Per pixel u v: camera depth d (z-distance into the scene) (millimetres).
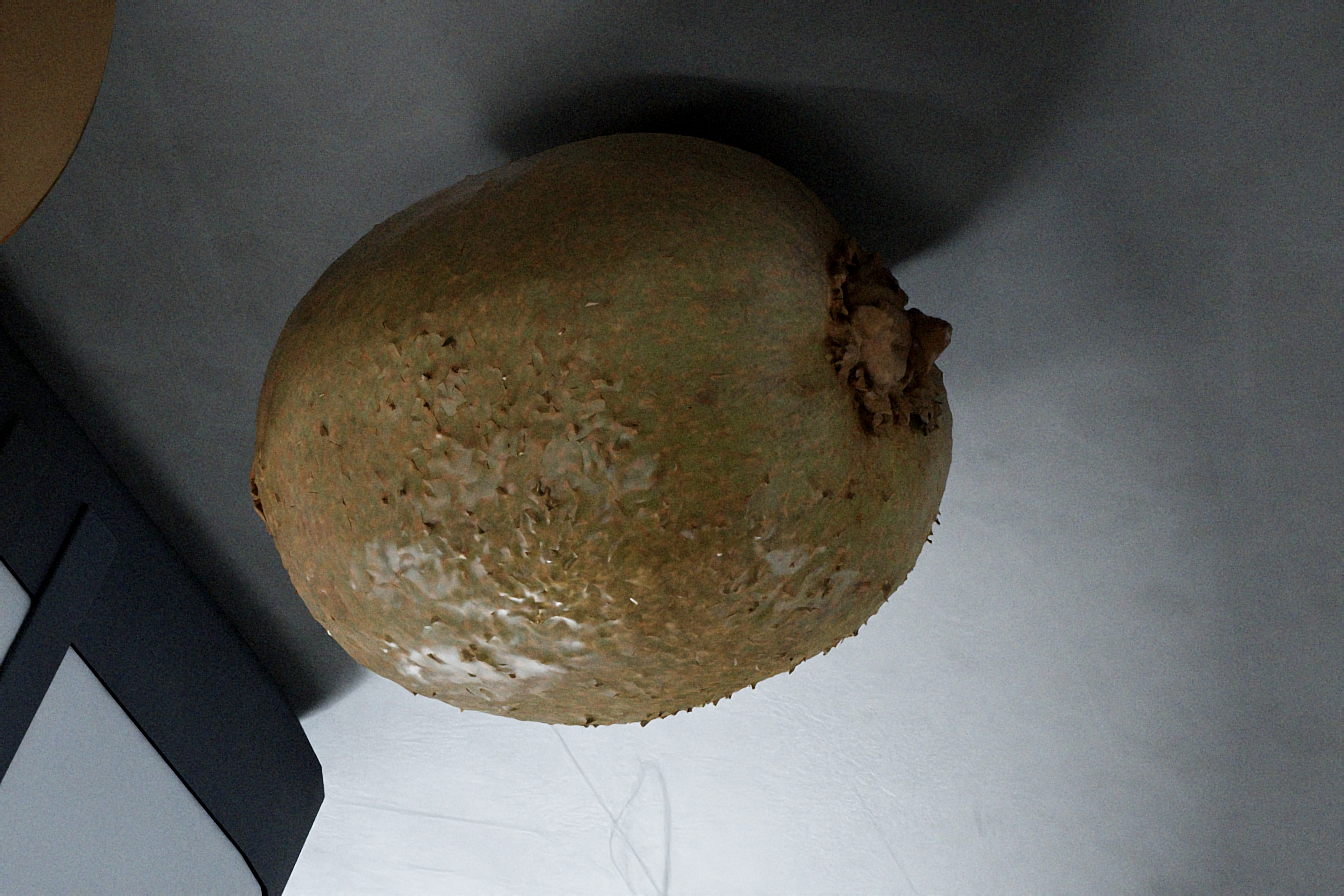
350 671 378
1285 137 276
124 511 354
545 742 376
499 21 296
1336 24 266
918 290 303
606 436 274
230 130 318
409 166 313
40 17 271
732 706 359
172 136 321
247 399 348
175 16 309
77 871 346
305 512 291
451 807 392
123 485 361
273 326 337
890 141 291
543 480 276
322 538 291
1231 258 288
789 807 369
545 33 295
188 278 336
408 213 294
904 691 347
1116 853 356
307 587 296
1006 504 321
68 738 346
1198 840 349
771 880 381
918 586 334
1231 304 292
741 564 279
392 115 309
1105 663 333
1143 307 295
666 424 273
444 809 393
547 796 384
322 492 289
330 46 305
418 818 396
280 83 311
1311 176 278
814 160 295
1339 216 280
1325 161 276
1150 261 291
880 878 374
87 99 273
